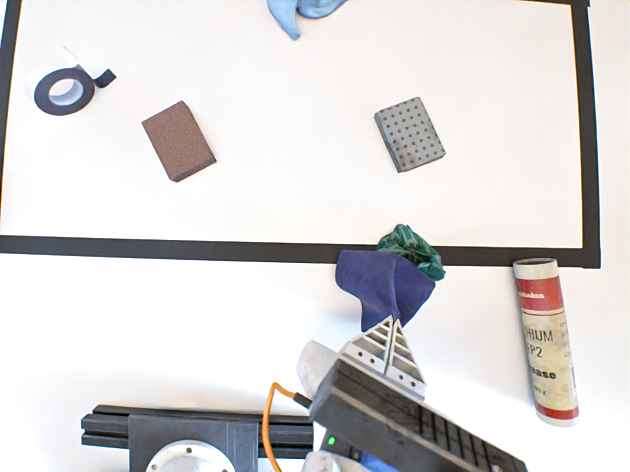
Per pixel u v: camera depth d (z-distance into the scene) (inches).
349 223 17.22
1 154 17.43
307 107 17.47
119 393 16.90
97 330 17.04
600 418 16.74
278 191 17.30
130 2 17.76
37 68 14.22
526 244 17.14
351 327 17.00
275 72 17.55
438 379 16.88
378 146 17.37
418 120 16.47
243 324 17.03
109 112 17.51
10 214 17.30
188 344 17.00
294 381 16.90
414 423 6.01
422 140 16.43
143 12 17.73
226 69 17.57
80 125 17.48
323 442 8.55
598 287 17.03
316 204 17.26
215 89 17.53
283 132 17.42
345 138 17.40
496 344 16.94
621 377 16.83
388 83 17.51
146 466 14.96
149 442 15.01
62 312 17.08
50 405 16.88
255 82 17.54
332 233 17.20
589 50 17.55
